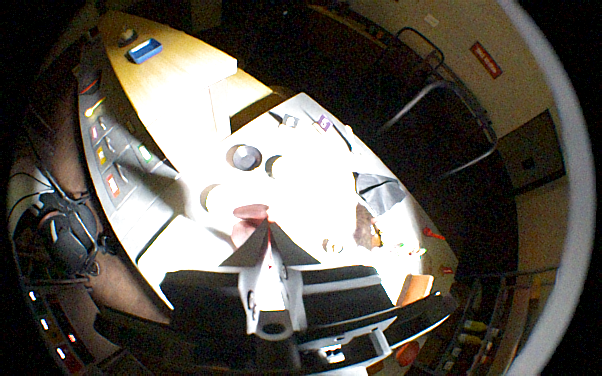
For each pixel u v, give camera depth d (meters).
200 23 1.532
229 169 0.497
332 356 0.056
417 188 0.976
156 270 0.344
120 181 0.373
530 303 0.433
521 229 1.059
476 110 0.384
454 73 1.138
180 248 0.383
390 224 0.475
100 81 0.361
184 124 0.326
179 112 0.286
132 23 0.253
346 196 0.578
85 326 0.331
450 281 0.635
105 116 0.385
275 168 0.520
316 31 1.515
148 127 0.240
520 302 0.608
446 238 1.892
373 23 1.288
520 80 0.502
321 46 1.668
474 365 0.519
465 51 0.841
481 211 1.944
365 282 0.051
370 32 1.255
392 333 0.054
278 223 0.117
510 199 1.383
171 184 0.433
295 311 0.061
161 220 0.399
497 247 1.349
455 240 1.958
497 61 0.612
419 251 0.375
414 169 2.014
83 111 0.336
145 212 0.387
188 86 0.253
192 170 0.463
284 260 0.074
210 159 0.488
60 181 0.683
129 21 0.253
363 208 0.584
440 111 1.615
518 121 0.807
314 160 0.585
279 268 0.087
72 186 0.772
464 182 2.509
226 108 0.409
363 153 0.635
